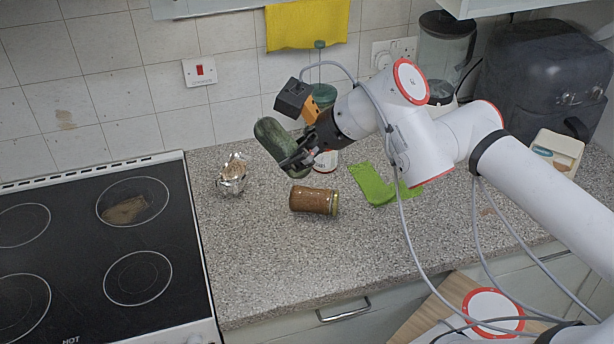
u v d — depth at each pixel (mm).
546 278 1520
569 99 1302
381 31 1461
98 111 1358
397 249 1234
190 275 1183
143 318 1099
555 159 1223
